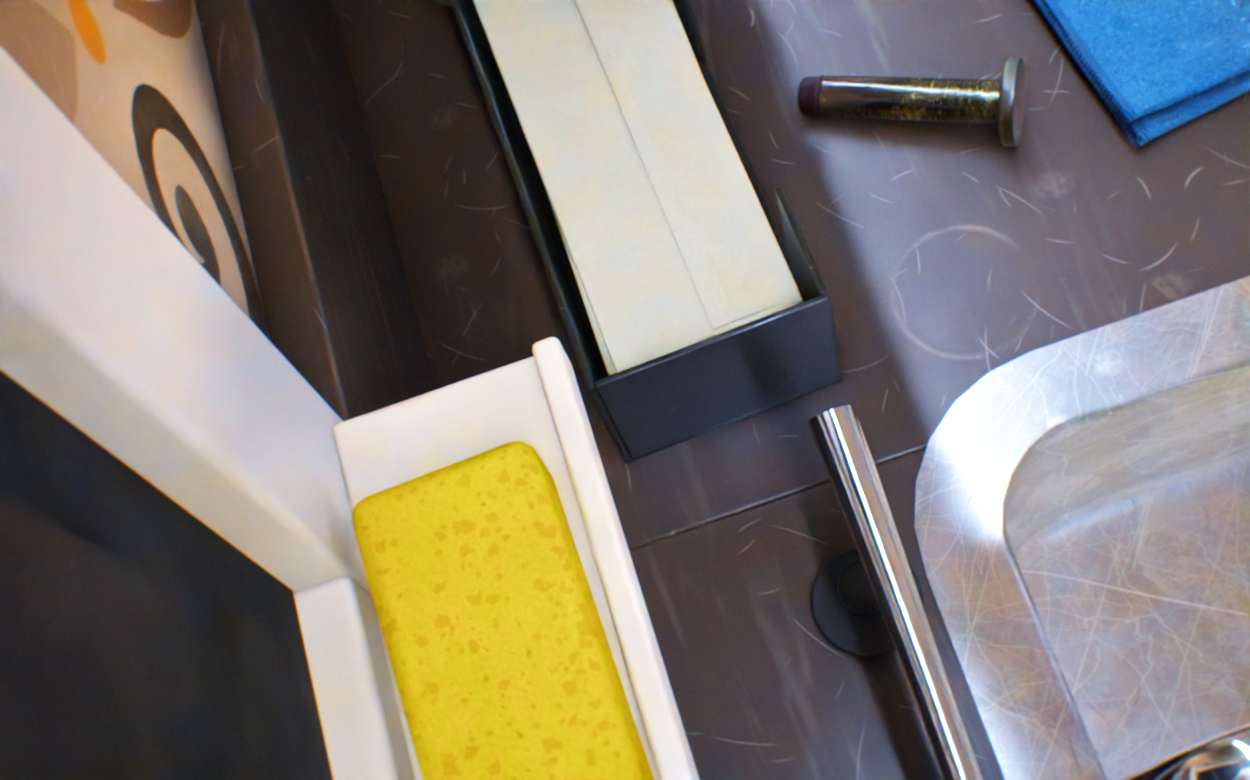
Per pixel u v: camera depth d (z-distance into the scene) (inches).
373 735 17.18
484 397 19.17
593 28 28.86
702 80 28.21
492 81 30.33
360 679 17.43
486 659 16.72
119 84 19.45
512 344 29.72
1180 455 31.06
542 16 29.17
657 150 27.73
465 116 31.76
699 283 26.65
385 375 25.25
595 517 18.08
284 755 15.79
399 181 31.39
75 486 13.05
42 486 12.44
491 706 16.52
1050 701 25.94
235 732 14.70
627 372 25.53
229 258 21.68
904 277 29.19
